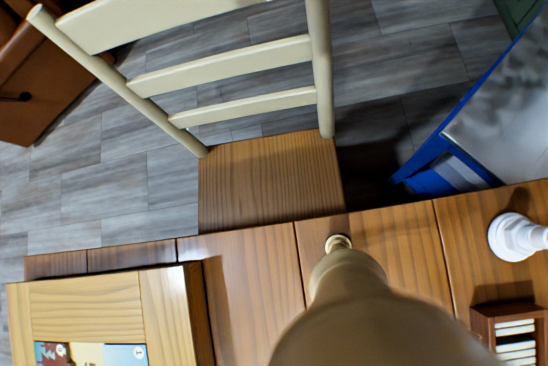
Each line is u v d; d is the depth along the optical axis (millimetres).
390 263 296
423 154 579
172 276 301
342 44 1148
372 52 1112
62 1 1099
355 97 1096
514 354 227
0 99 1082
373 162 1037
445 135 455
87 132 1400
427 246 290
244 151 681
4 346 1321
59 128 1462
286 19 1234
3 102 1141
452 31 1048
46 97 1279
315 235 321
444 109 1007
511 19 948
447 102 1009
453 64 1026
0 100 1083
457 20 1050
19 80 1119
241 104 506
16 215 1441
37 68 1136
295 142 655
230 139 1191
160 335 293
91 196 1320
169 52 1359
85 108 1435
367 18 1143
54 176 1408
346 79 1118
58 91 1299
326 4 307
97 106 1415
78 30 313
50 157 1441
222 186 678
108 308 314
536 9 776
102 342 309
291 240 326
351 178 1046
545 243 206
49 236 1349
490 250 274
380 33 1118
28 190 1446
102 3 283
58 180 1396
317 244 318
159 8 299
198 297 317
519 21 875
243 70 416
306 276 315
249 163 672
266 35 1242
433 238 290
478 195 286
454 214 289
